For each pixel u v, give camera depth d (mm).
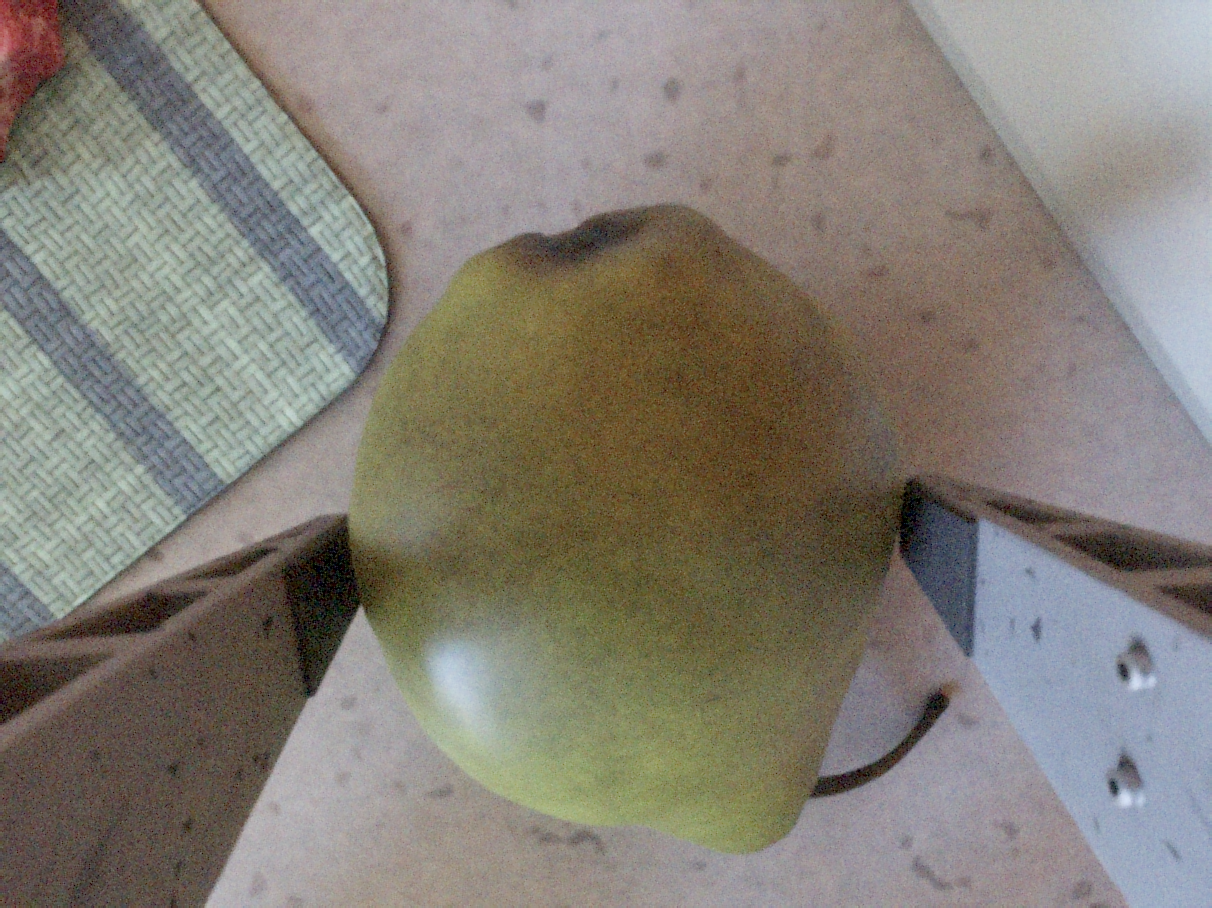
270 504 141
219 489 139
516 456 79
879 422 94
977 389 136
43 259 135
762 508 82
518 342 82
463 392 82
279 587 87
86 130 132
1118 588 62
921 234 133
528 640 80
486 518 80
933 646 142
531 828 148
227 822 74
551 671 81
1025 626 77
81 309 136
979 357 135
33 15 123
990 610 85
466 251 135
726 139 132
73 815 55
